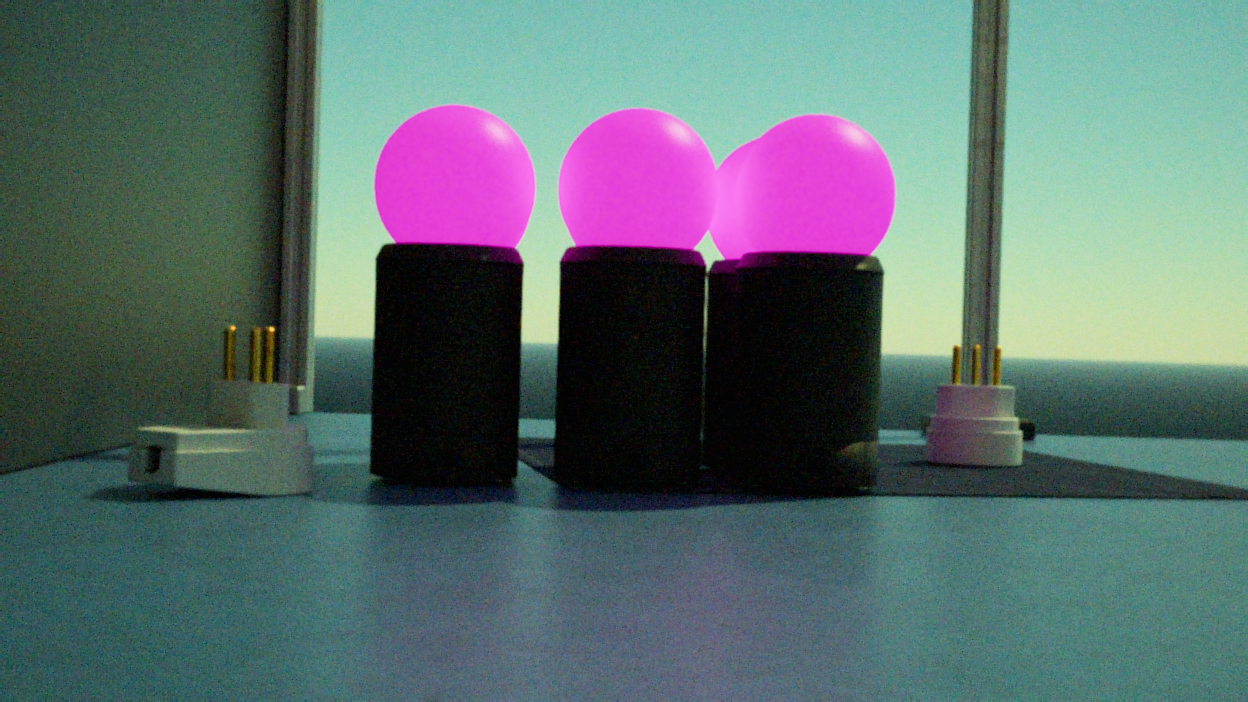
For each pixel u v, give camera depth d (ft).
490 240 1.999
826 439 1.980
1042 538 1.629
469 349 1.970
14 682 0.849
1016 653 1.014
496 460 1.996
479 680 0.888
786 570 1.348
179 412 2.742
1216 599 1.261
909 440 3.210
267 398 1.816
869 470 2.017
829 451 1.981
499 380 1.996
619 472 1.971
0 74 1.922
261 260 3.321
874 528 1.672
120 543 1.389
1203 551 1.563
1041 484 2.236
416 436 1.967
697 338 2.020
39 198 2.061
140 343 2.509
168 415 2.676
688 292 2.000
